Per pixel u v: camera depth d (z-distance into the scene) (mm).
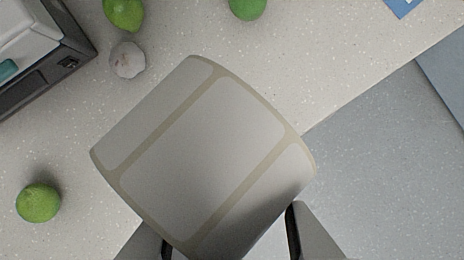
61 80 465
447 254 1356
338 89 462
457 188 1347
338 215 1365
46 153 478
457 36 971
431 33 456
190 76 122
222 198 109
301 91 464
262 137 112
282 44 463
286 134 115
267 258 1380
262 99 113
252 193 113
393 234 1360
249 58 465
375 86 1345
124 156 111
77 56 431
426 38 457
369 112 1349
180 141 109
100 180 477
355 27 459
